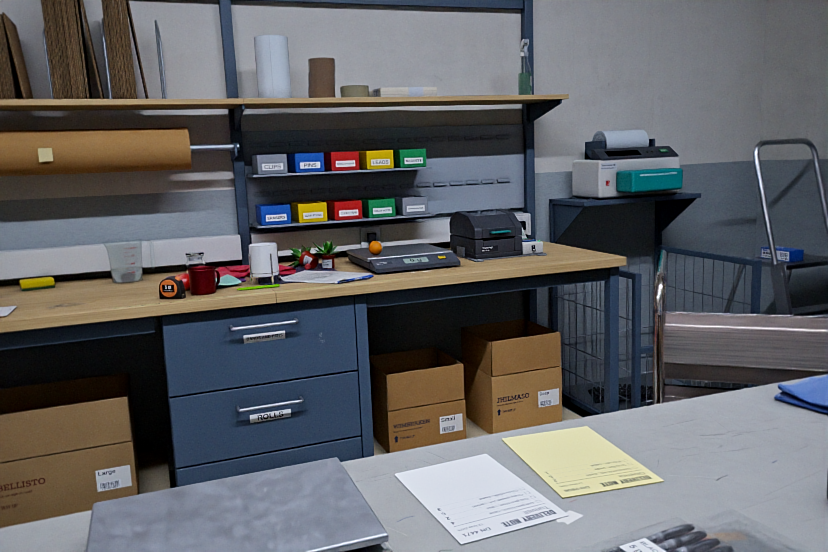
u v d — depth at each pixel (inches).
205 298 87.85
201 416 90.09
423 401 107.32
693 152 142.27
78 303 88.14
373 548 27.93
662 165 127.04
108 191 107.31
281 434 93.95
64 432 90.54
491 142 126.23
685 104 140.04
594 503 36.92
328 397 95.44
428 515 36.34
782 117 141.82
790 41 138.73
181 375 88.56
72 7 92.10
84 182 106.07
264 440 93.28
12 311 84.92
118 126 106.56
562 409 122.95
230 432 91.62
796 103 138.64
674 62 137.84
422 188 123.04
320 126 116.59
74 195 105.87
